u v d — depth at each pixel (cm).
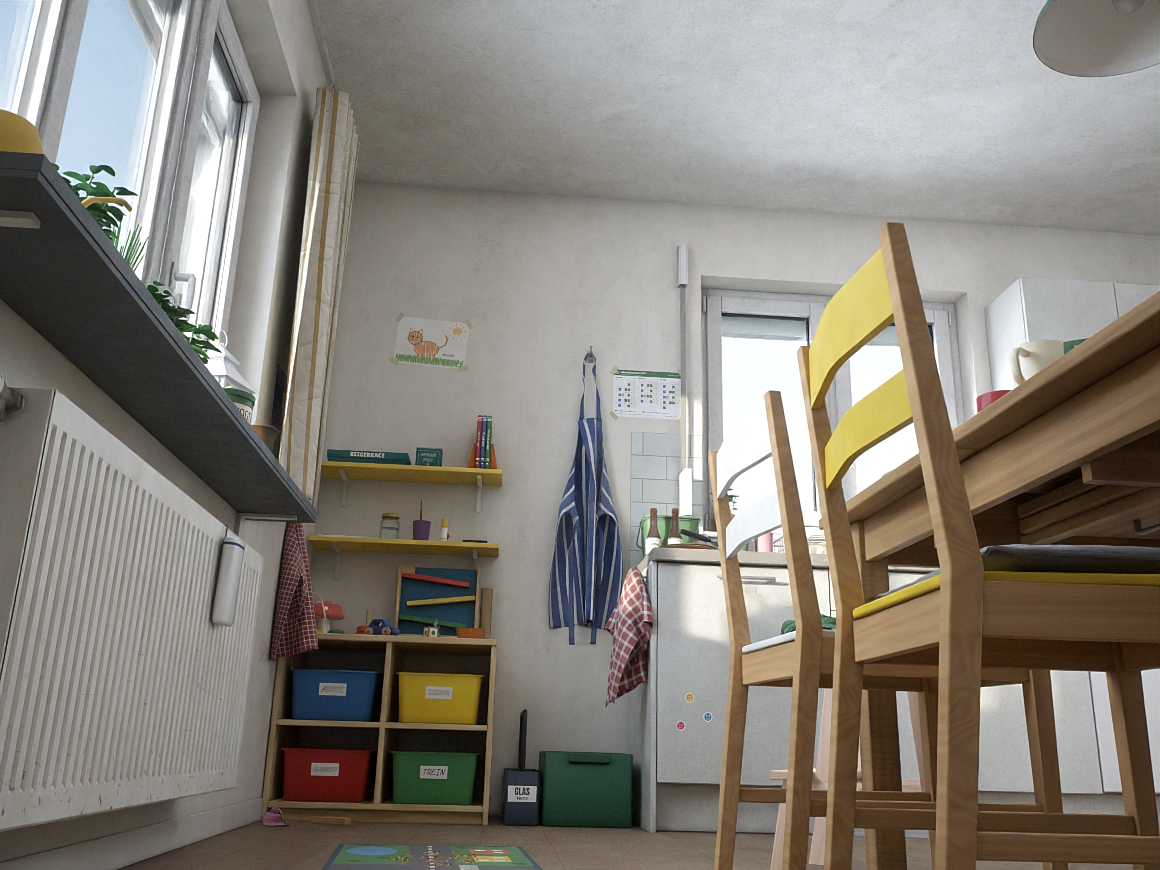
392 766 366.6
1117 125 386.9
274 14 291.7
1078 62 201.4
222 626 221.7
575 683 386.5
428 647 358.4
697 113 387.0
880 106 379.6
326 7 336.3
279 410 322.6
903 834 190.7
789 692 334.6
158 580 178.5
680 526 383.0
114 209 157.4
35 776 134.5
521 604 393.6
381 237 434.4
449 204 441.7
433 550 387.5
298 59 325.5
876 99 375.6
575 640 391.3
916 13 331.3
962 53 349.6
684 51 352.6
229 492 255.2
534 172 430.2
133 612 167.1
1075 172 418.8
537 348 425.4
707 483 426.7
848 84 367.6
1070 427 133.4
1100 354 119.6
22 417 132.2
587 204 447.3
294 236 332.7
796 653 157.1
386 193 440.7
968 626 100.4
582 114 389.6
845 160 415.0
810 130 395.6
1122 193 433.4
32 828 162.6
